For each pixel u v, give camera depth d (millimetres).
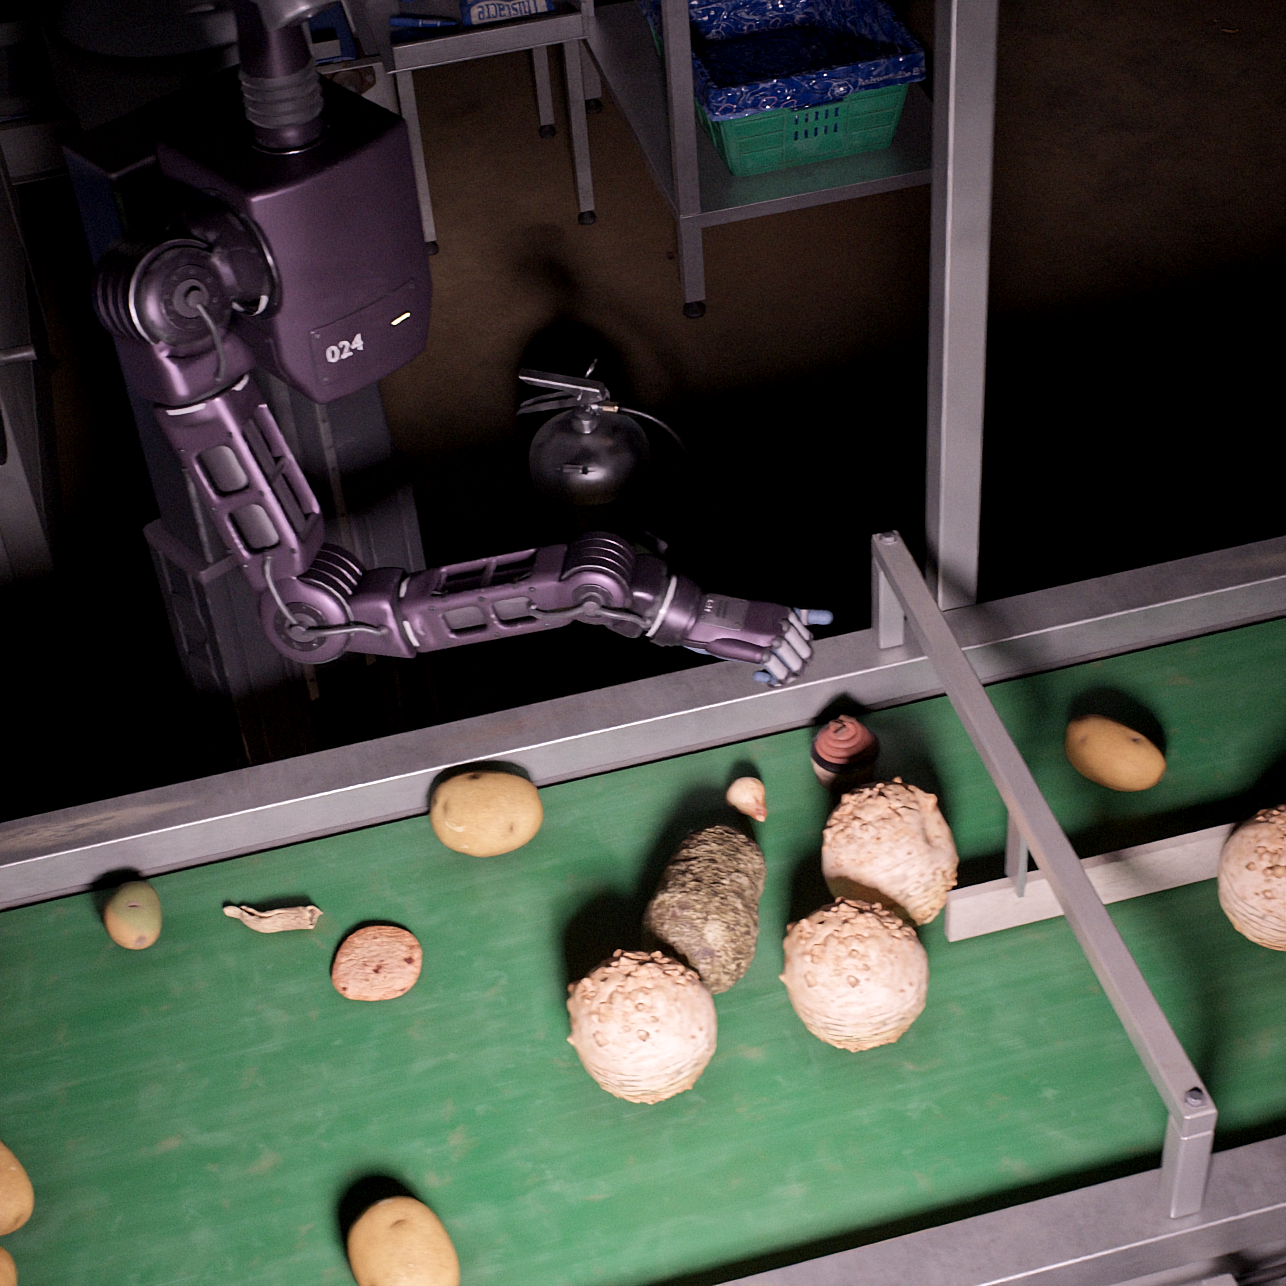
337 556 1998
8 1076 1894
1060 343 4032
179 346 1850
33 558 3343
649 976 1763
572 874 2022
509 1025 1897
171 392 1860
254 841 2068
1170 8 4971
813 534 3674
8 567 3347
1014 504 3696
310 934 1990
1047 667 2191
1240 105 4627
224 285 1859
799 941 1803
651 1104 1825
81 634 3615
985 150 1862
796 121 4066
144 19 3679
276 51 1837
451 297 4290
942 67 1824
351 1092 1856
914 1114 1800
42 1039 1921
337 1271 1728
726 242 4367
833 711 2148
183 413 1884
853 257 4294
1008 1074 1823
